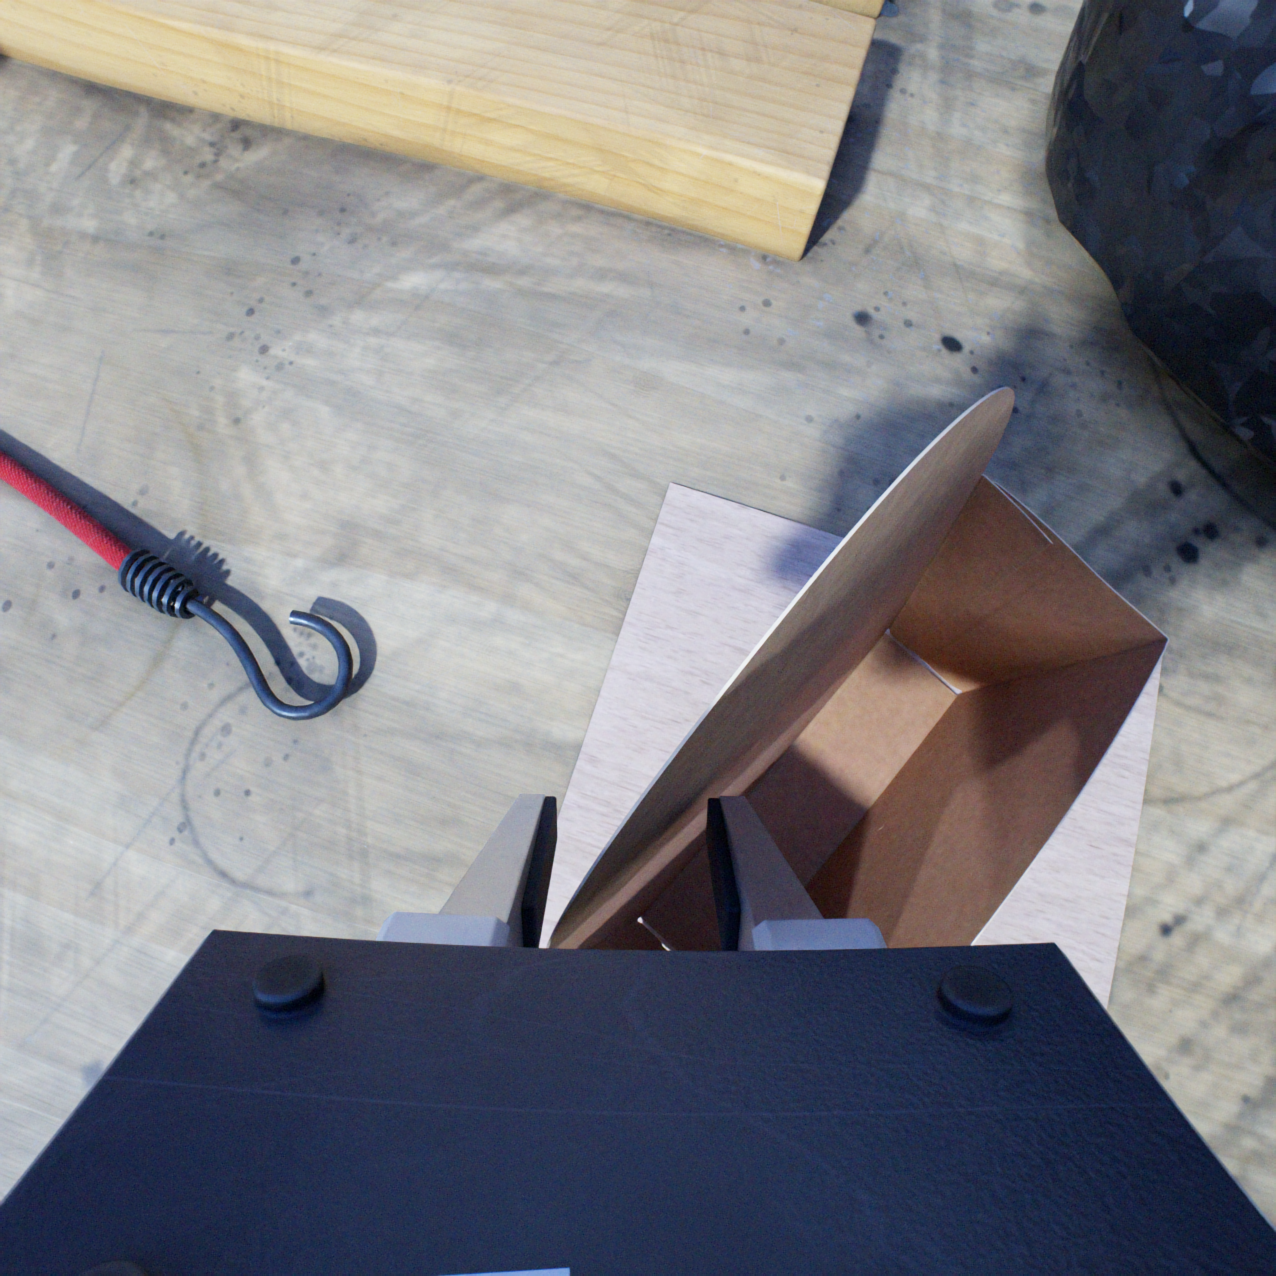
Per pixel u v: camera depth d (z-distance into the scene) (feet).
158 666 0.762
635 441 0.830
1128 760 0.748
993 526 0.587
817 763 0.742
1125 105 0.692
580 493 0.814
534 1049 0.194
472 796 0.736
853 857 0.683
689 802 0.439
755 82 0.811
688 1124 0.172
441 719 0.754
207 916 0.703
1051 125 0.846
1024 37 1.008
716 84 0.809
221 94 0.912
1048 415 0.849
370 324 0.865
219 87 0.902
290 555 0.793
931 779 0.678
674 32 0.830
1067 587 0.571
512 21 0.831
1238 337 0.706
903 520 0.387
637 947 0.633
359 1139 0.167
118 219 0.905
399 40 0.822
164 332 0.861
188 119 0.947
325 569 0.790
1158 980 0.697
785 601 0.785
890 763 0.743
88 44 0.901
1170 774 0.747
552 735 0.751
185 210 0.908
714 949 0.699
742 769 0.544
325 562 0.792
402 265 0.886
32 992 0.681
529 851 0.382
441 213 0.907
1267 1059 0.679
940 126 0.960
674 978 0.220
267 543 0.796
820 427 0.838
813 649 0.426
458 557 0.795
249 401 0.839
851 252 0.901
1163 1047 0.681
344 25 0.828
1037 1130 0.165
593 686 0.764
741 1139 0.167
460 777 0.740
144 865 0.713
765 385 0.850
